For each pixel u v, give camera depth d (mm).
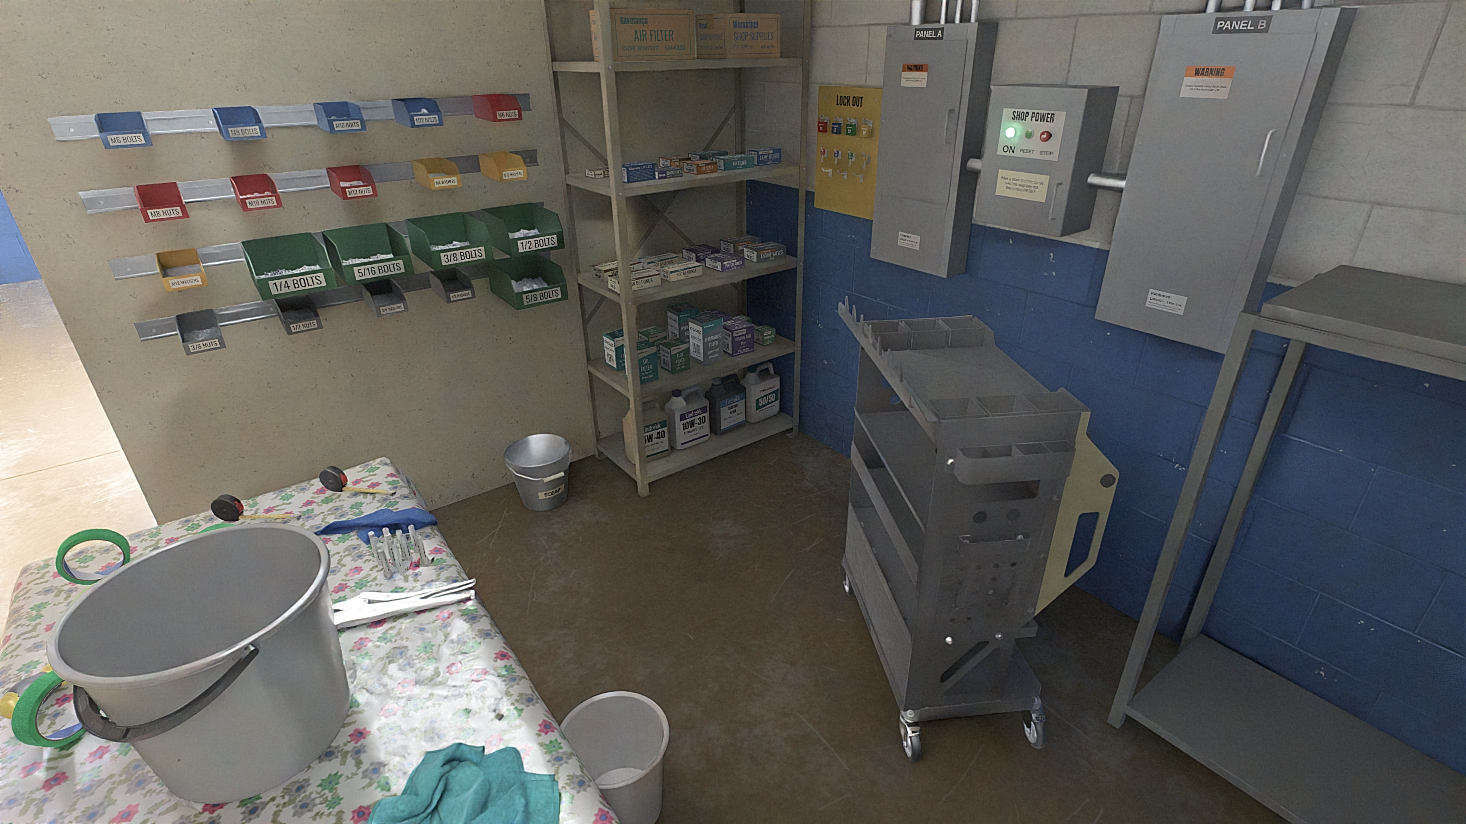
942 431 1575
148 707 766
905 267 2823
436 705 1002
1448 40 1488
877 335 2050
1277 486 1984
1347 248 1715
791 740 2046
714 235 3471
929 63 2354
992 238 2476
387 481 1518
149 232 2203
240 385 2498
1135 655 1949
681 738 2058
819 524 2967
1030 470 1583
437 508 3113
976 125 2354
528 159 2805
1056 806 1858
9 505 3184
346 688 980
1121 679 2007
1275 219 1744
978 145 2396
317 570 966
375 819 849
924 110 2420
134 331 2268
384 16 2364
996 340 2582
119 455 3569
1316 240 1759
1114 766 1958
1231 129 1741
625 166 2653
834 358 3317
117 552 1319
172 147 2164
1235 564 2134
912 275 2806
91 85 2014
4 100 1925
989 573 1786
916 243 2614
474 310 2898
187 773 832
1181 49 1777
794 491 3190
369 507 1441
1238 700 2025
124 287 2215
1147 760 1973
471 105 2615
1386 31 1557
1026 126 2094
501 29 2587
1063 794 1887
